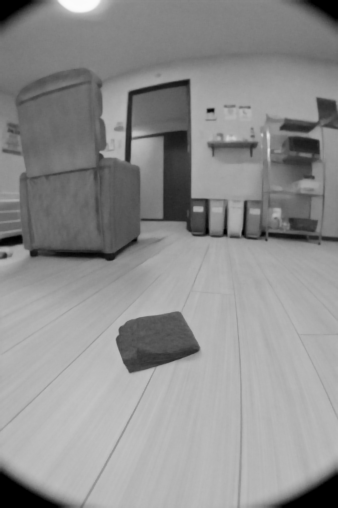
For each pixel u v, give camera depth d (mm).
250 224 1646
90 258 966
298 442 122
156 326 361
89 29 1095
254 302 497
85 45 1309
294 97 1445
